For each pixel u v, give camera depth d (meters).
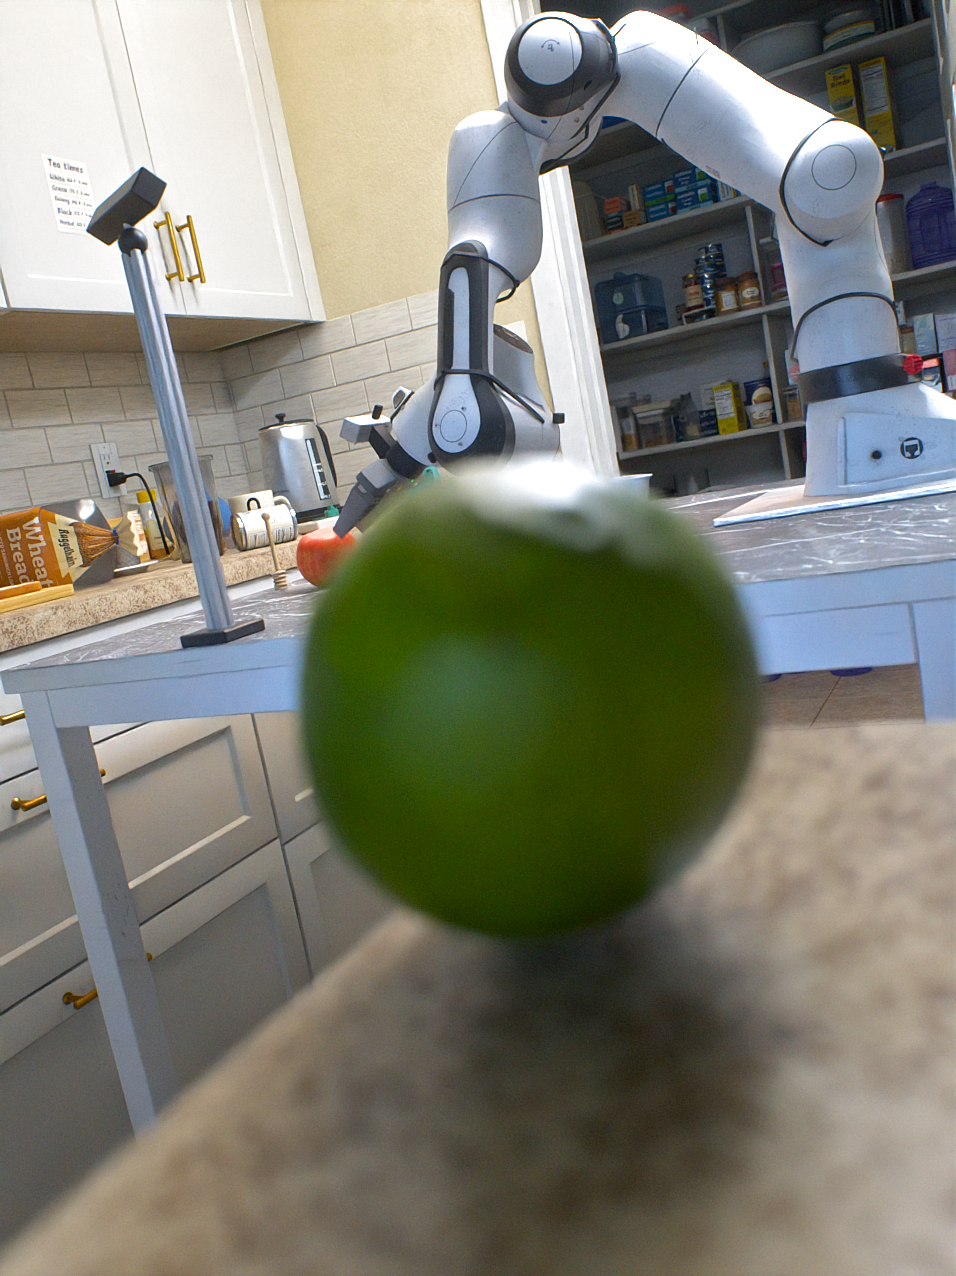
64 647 1.401
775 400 3.804
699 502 1.616
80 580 1.773
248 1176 0.124
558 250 2.244
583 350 2.289
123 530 1.625
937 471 1.165
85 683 1.125
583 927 0.154
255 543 1.874
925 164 3.595
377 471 1.324
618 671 0.131
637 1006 0.145
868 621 0.760
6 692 1.186
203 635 1.049
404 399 1.346
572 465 0.158
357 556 0.149
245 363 2.647
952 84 2.273
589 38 1.157
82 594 1.513
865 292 1.185
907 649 0.752
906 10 3.308
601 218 4.075
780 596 0.774
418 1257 0.106
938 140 3.325
